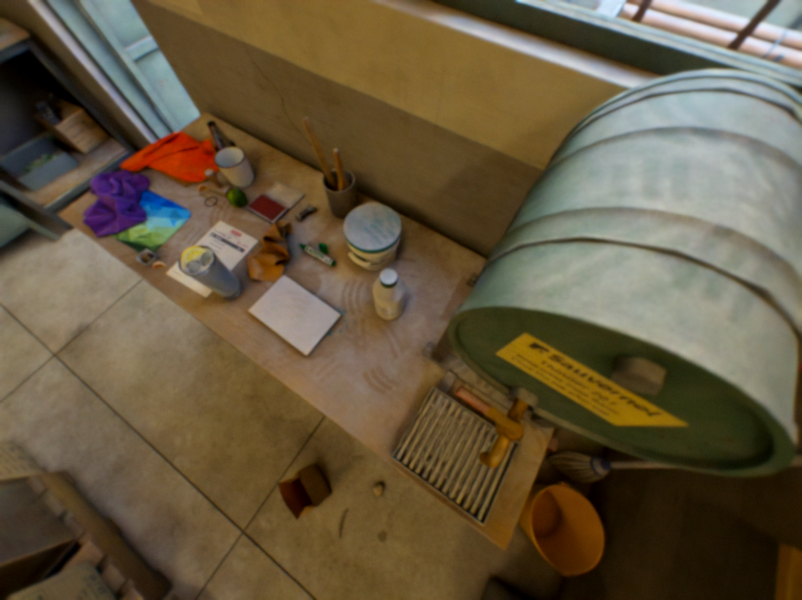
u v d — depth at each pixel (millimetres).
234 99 902
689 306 186
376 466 1336
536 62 411
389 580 1173
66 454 1346
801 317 217
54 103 1784
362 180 860
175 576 1173
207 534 1229
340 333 697
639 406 256
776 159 242
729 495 816
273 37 633
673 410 232
